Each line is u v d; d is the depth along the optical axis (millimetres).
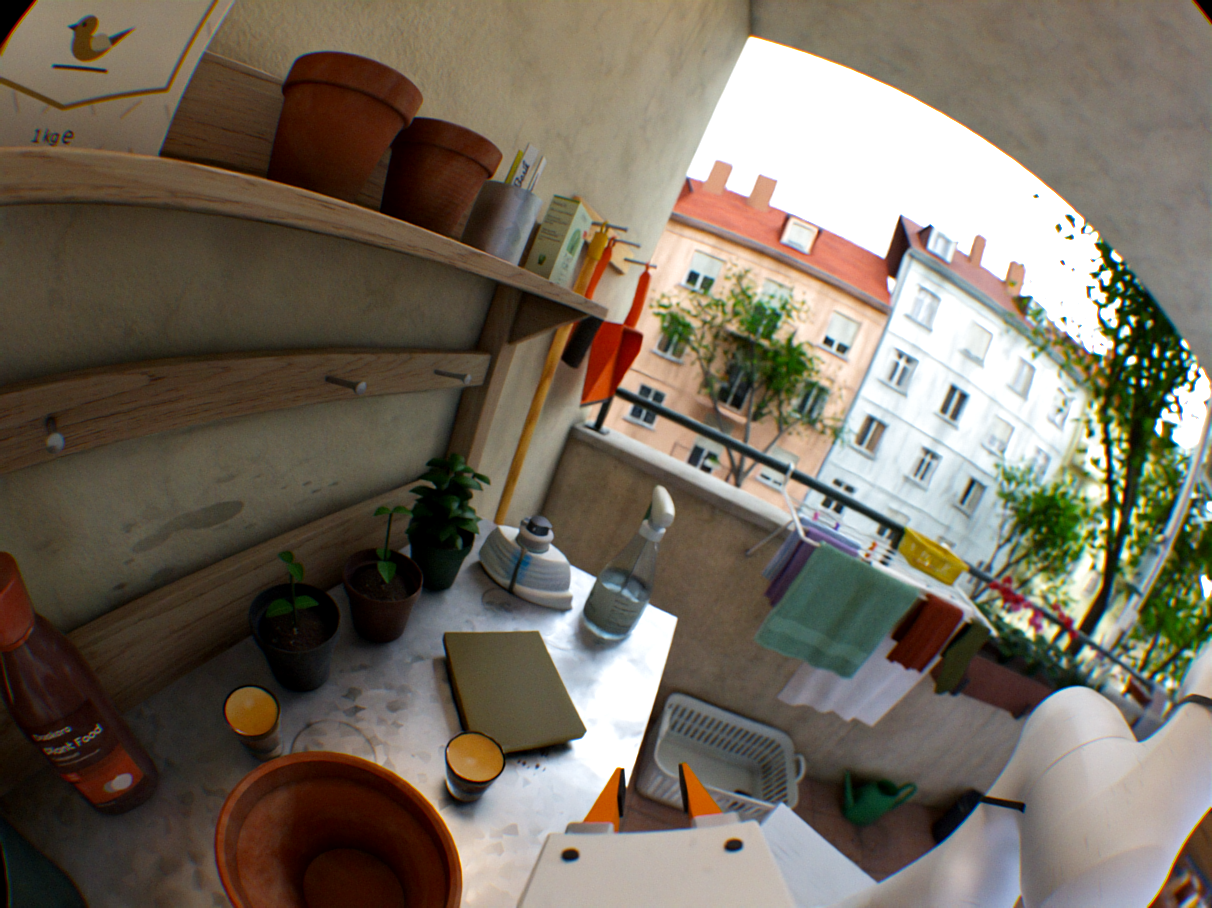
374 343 414
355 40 174
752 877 80
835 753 1292
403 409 518
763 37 880
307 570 403
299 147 137
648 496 1261
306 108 125
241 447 295
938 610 723
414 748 312
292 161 140
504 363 626
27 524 86
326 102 127
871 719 917
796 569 875
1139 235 483
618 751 400
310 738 264
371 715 320
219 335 229
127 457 176
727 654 1312
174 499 233
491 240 343
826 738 1287
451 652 408
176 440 221
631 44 480
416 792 184
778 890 72
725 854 95
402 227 195
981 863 138
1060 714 164
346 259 320
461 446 656
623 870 92
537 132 455
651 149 794
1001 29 311
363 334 392
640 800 1106
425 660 414
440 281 465
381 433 495
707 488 1189
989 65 458
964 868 143
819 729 1286
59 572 117
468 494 504
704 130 1027
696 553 1261
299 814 161
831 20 657
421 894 158
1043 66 314
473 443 650
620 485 1276
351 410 426
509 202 331
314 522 409
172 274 165
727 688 1343
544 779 337
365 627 387
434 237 223
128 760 105
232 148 140
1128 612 849
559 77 413
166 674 216
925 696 1144
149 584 216
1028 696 840
